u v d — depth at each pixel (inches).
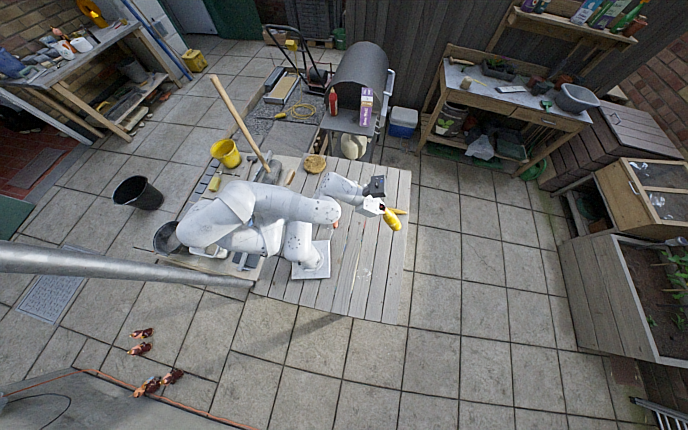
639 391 48.91
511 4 45.33
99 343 49.49
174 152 80.62
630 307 44.18
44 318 51.10
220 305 56.20
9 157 77.10
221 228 16.24
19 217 62.65
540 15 42.79
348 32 61.26
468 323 56.82
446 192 76.46
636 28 39.66
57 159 76.93
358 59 46.49
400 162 81.62
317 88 98.55
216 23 117.30
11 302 52.19
